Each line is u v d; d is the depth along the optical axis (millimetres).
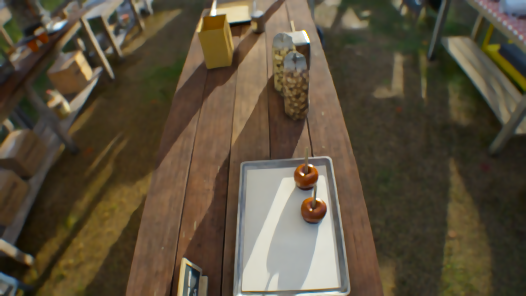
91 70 2888
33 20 2092
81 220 1910
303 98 983
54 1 5658
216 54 1290
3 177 1735
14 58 1992
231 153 993
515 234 1439
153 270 743
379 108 2305
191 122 1119
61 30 2211
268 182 892
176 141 1061
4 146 1923
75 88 2674
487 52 2397
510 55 2167
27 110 3002
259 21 1470
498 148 1766
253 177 911
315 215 748
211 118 1120
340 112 1060
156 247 790
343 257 698
